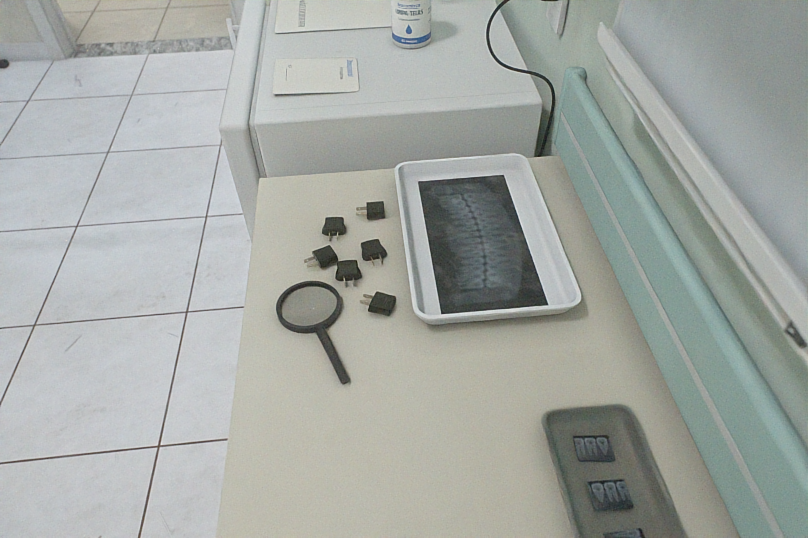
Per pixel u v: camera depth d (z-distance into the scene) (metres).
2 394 1.688
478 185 1.023
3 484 1.508
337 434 0.713
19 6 2.855
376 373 0.771
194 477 1.503
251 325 0.831
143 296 1.925
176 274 1.989
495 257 0.903
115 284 1.965
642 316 0.754
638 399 0.736
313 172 1.143
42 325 1.854
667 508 0.627
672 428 0.708
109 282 1.972
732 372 0.574
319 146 1.103
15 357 1.774
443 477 0.673
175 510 1.448
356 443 0.704
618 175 0.791
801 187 0.417
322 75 1.150
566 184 1.026
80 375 1.723
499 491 0.661
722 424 0.597
